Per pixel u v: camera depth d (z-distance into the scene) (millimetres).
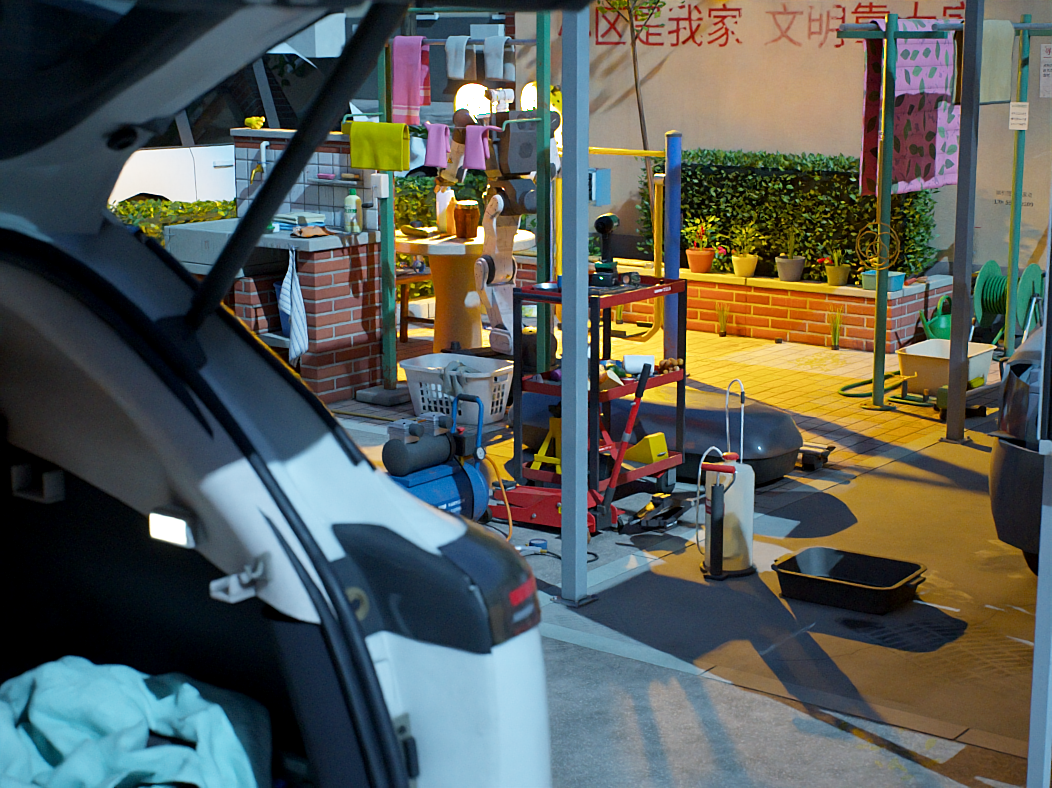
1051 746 4143
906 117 8812
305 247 8392
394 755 2138
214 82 2203
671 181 9113
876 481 7170
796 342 10251
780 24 10907
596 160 11895
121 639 2546
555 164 8787
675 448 7083
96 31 2101
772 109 11032
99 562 2435
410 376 8302
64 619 2565
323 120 2059
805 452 7325
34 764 2327
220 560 2222
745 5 11032
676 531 6474
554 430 6736
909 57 8776
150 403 2156
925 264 10428
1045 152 10025
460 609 2191
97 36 2106
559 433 6724
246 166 9236
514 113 8426
